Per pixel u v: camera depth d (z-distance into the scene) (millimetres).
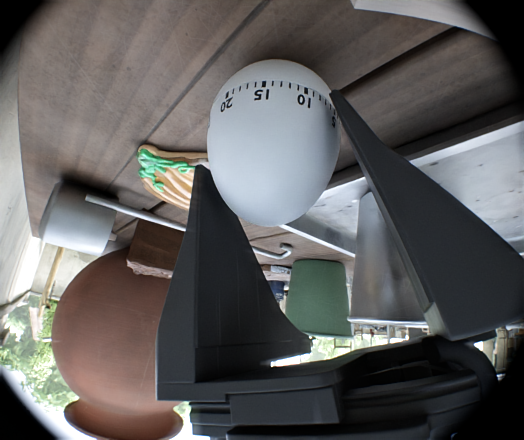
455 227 52
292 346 131
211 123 98
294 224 244
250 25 97
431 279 51
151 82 129
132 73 124
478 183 170
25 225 1083
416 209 58
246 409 63
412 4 61
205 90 131
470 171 159
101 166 219
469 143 109
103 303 379
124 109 150
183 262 91
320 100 89
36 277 3906
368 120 137
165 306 88
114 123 163
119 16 96
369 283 167
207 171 111
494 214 209
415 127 136
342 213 247
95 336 357
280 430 59
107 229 248
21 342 12786
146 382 364
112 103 146
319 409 54
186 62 116
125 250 485
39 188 285
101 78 128
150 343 372
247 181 87
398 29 90
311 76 92
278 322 124
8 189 563
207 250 94
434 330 84
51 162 221
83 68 122
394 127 138
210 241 97
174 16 96
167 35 104
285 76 88
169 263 326
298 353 135
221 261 99
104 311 372
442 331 56
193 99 138
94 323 363
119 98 142
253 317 107
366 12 86
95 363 349
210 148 98
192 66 118
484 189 176
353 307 175
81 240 239
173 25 100
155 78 127
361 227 194
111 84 132
